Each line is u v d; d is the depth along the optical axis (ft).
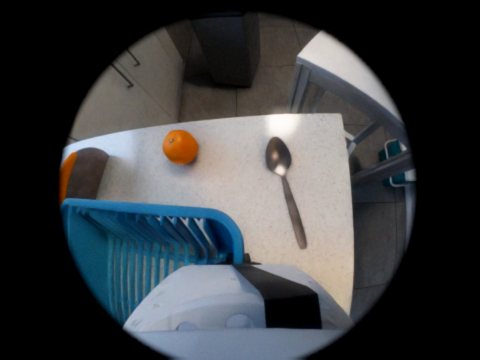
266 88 4.124
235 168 0.912
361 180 1.810
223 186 0.907
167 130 1.018
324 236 0.791
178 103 4.368
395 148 2.819
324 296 0.211
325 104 3.822
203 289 0.228
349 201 0.794
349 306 0.716
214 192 0.910
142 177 0.998
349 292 0.729
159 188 0.967
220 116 4.203
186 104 4.428
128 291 0.907
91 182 0.981
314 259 0.782
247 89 4.203
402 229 3.124
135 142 1.047
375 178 1.545
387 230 3.197
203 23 2.547
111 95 2.018
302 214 0.823
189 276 0.299
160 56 3.098
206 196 0.914
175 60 3.750
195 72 4.564
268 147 0.846
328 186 0.822
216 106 4.266
